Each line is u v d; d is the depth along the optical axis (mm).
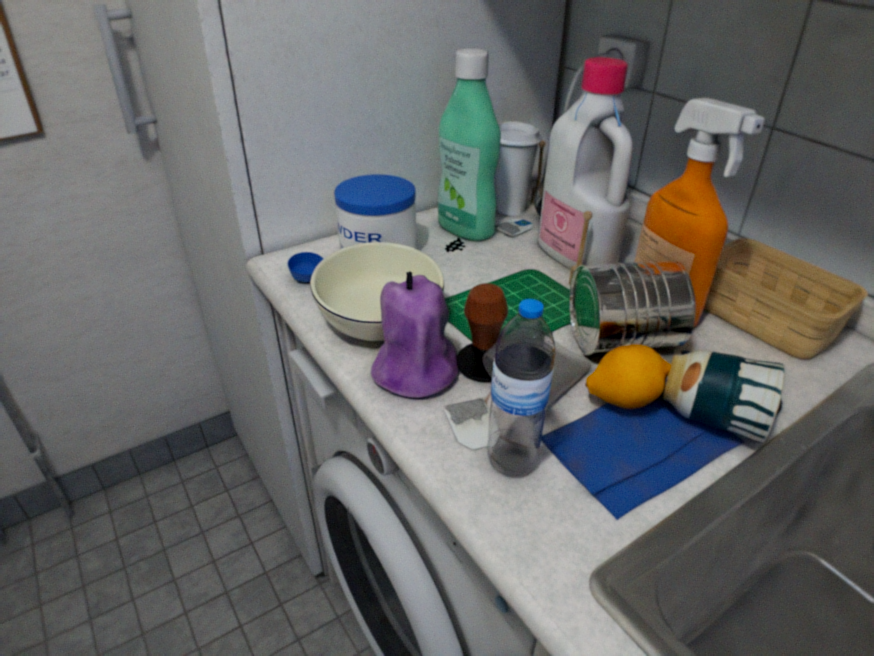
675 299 627
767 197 790
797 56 696
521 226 950
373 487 820
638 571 459
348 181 836
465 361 661
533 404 480
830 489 680
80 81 1123
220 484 1645
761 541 638
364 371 660
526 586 452
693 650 640
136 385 1529
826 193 722
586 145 758
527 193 978
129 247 1342
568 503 516
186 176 1080
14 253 1209
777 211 784
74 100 1134
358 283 765
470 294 604
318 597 1376
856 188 690
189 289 1480
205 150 871
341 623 1328
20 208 1174
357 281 766
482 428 586
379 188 815
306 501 1225
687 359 571
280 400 1046
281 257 870
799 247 774
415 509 730
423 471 547
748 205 817
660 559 468
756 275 787
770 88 737
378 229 791
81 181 1215
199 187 1004
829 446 614
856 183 688
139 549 1469
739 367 545
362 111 853
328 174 874
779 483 559
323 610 1350
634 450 560
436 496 527
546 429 589
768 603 684
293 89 780
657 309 626
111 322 1407
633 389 564
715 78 795
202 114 815
